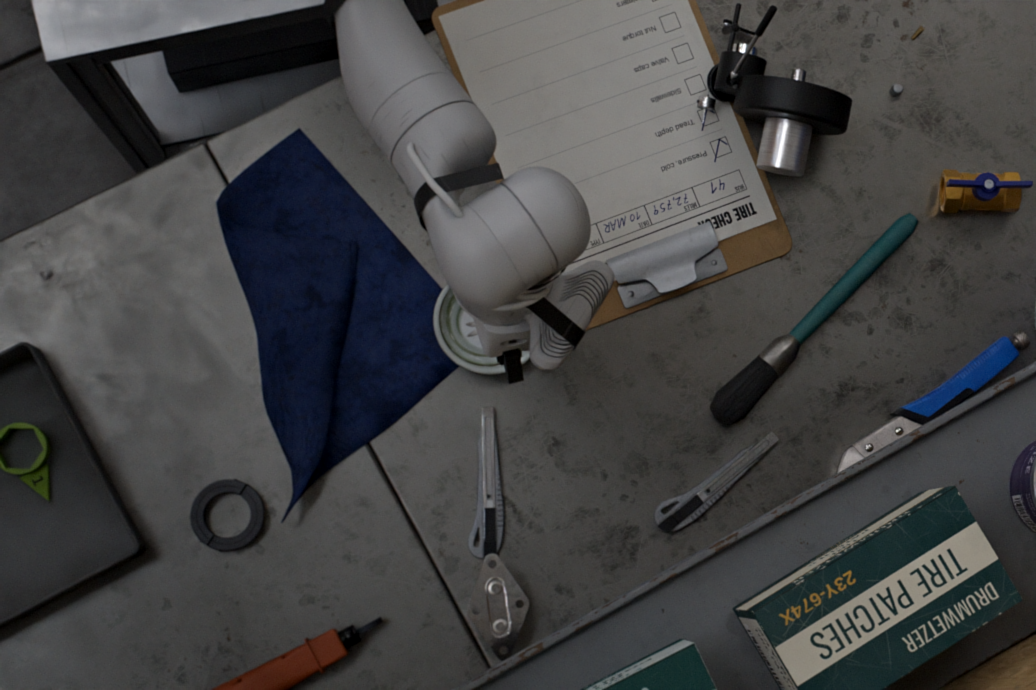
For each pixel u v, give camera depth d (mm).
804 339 1954
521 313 1585
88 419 1842
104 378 1849
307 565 1861
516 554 1896
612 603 1502
